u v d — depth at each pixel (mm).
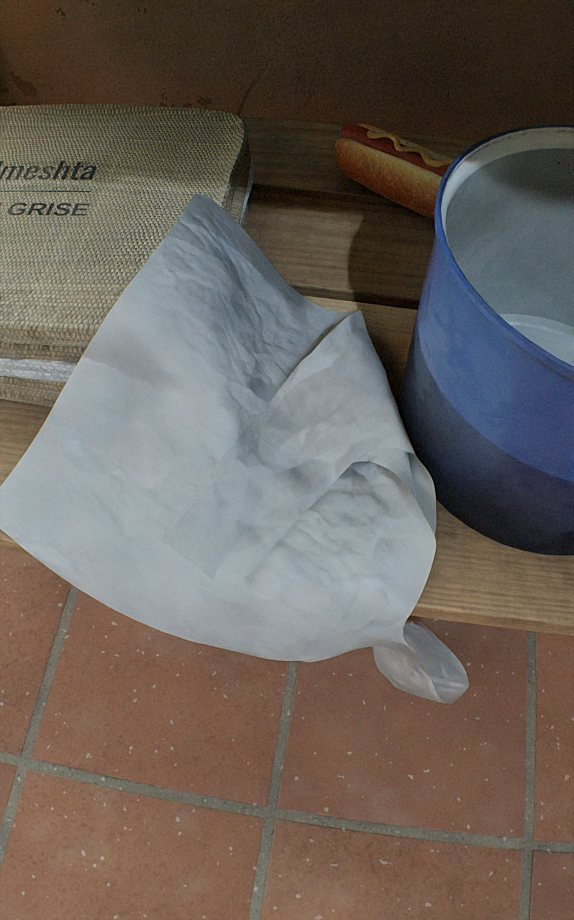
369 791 534
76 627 606
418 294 521
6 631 602
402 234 558
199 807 527
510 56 605
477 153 349
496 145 355
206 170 501
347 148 561
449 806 526
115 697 573
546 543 387
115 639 601
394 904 487
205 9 613
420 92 657
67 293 426
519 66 612
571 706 568
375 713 567
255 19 616
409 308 528
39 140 521
